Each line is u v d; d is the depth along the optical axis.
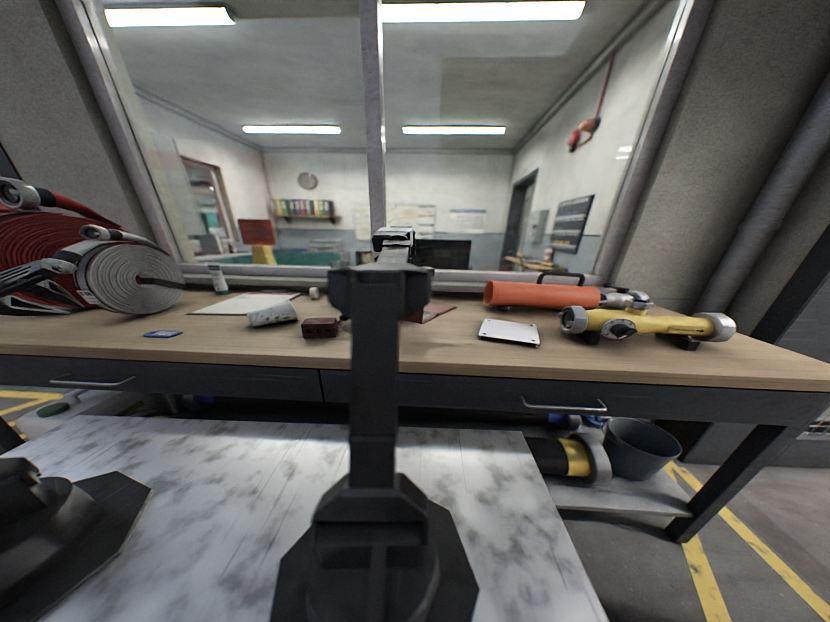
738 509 0.927
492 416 1.037
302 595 0.262
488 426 1.084
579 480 0.854
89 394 0.910
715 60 0.722
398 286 0.220
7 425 0.793
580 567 0.295
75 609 0.254
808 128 0.715
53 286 0.463
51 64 0.811
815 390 0.506
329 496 0.232
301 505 0.354
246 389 0.596
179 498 0.360
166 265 0.819
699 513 0.745
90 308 0.818
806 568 0.765
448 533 0.319
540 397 0.557
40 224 0.691
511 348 0.598
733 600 0.694
